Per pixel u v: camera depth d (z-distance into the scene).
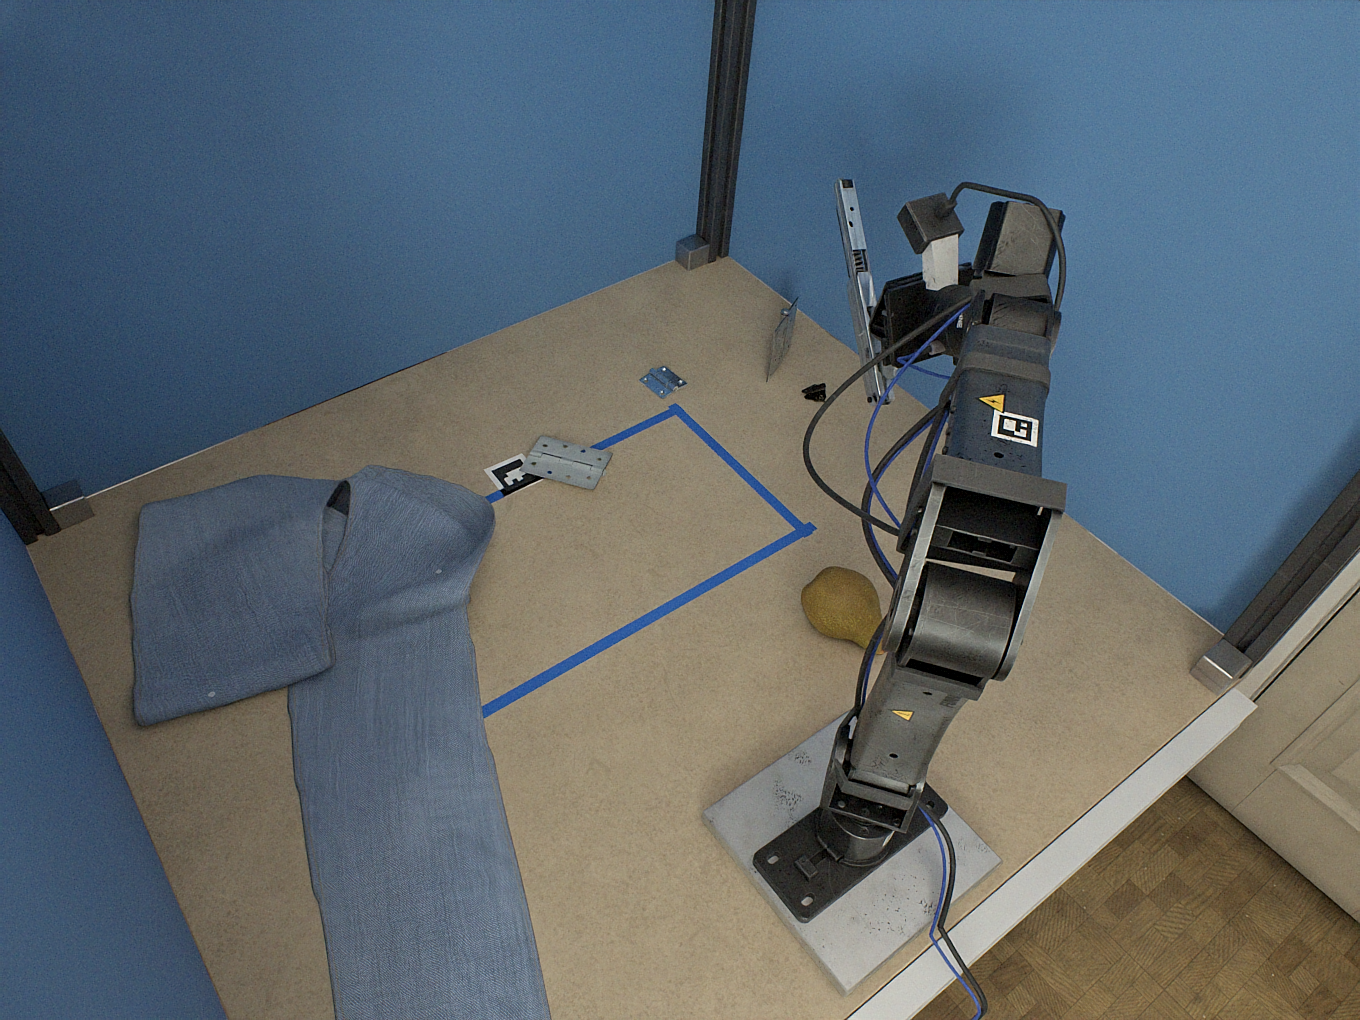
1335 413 0.937
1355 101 0.817
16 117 0.930
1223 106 0.901
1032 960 1.722
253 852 0.946
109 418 1.181
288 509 1.193
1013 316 0.751
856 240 1.045
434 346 1.411
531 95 1.246
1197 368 1.030
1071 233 1.082
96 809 0.761
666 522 1.232
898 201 1.263
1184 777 1.958
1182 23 0.899
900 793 0.847
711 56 1.372
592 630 1.123
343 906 0.913
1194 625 1.153
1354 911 1.771
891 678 0.709
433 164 1.225
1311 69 0.832
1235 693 1.098
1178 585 1.167
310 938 0.896
